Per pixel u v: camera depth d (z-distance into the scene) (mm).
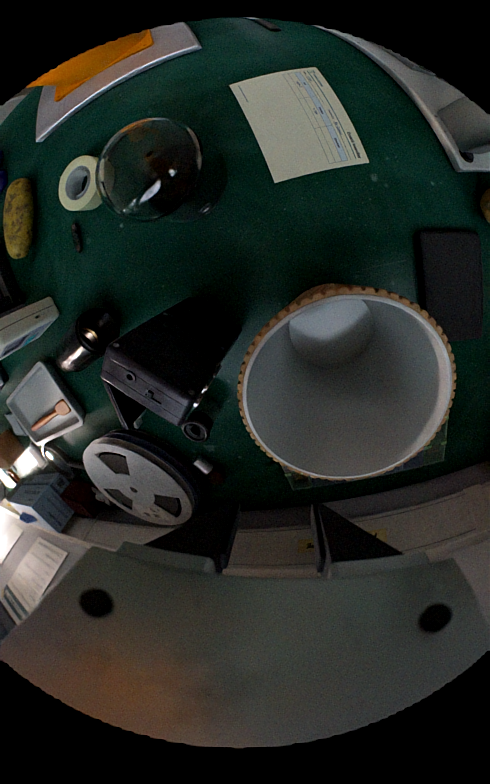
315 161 139
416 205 136
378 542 63
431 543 181
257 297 204
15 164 159
